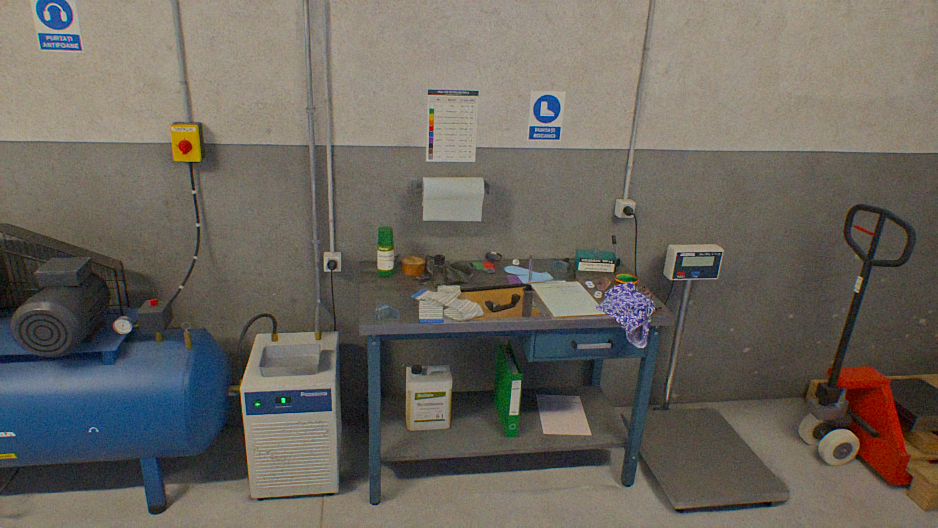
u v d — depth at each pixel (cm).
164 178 255.1
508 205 281.2
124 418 228.8
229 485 267.4
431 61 253.4
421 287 257.7
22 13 226.7
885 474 284.2
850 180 302.1
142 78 240.3
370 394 240.0
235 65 243.3
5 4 224.9
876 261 262.0
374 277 264.8
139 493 261.0
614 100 270.5
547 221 286.9
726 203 296.9
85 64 235.7
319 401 244.0
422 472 279.9
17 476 267.0
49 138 243.3
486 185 271.7
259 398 239.7
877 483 286.9
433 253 284.5
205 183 258.2
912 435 290.2
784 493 265.0
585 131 273.7
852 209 274.2
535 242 289.9
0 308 247.6
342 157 262.5
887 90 287.5
